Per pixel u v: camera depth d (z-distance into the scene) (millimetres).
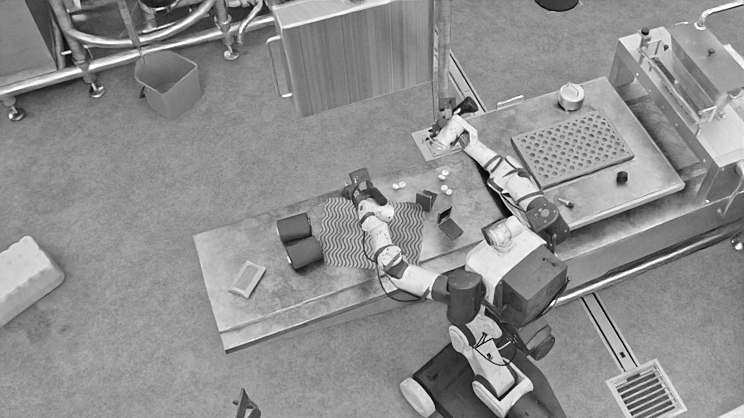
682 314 4024
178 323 3848
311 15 2798
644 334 3943
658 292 4099
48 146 4493
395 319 3930
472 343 3221
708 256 4252
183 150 4524
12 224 4146
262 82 4888
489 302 2653
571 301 4042
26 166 4394
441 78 3214
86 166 4417
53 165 4409
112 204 4265
